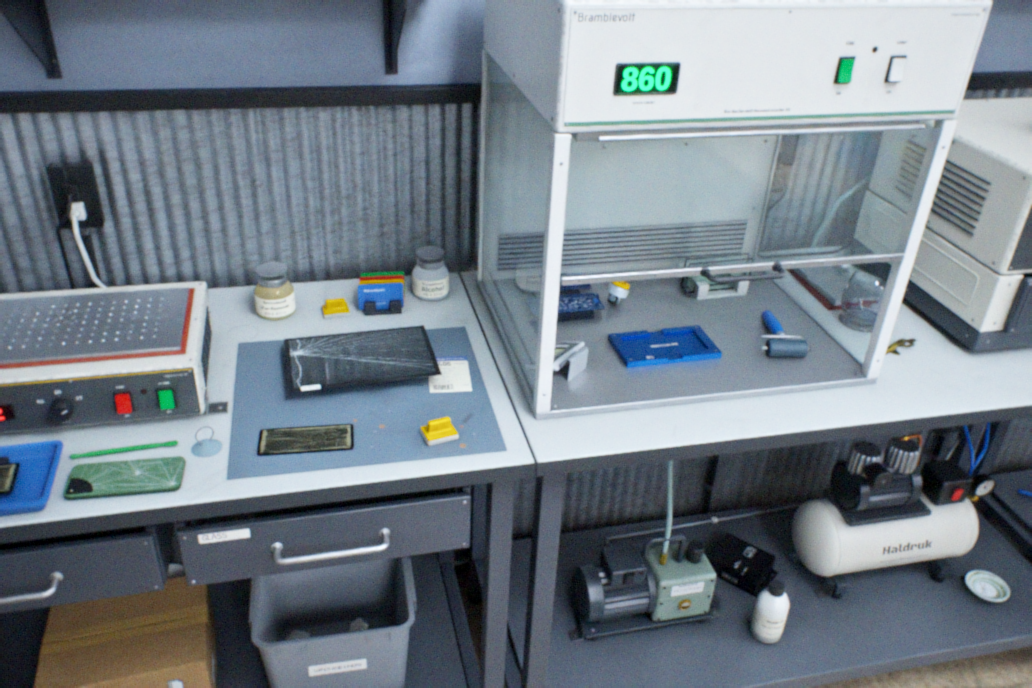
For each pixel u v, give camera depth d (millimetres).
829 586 2105
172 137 1623
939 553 2100
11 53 1509
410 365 1497
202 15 1547
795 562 2203
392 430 1382
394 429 1385
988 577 2170
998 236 1559
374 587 1949
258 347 1572
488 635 1562
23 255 1670
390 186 1764
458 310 1725
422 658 1907
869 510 2046
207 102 1590
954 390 1558
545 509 1436
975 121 1710
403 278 1714
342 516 1323
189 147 1640
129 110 1567
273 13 1571
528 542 2221
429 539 1389
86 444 1326
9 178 1594
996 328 1626
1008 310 1609
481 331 1661
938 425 1507
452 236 1854
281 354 1556
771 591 1930
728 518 2322
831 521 2032
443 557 2155
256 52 1598
